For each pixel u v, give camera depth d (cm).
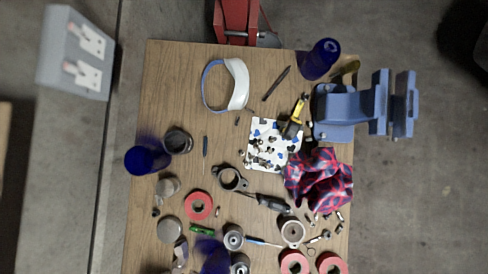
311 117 46.1
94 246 38.0
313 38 141.0
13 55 22.2
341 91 44.8
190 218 45.4
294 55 46.9
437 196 134.5
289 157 45.5
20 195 24.1
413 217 134.1
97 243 38.4
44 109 26.0
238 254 44.4
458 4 140.7
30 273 26.0
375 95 32.6
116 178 41.6
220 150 46.0
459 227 133.3
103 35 30.8
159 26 54.2
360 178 135.8
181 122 46.5
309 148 45.7
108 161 39.3
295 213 45.1
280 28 141.7
